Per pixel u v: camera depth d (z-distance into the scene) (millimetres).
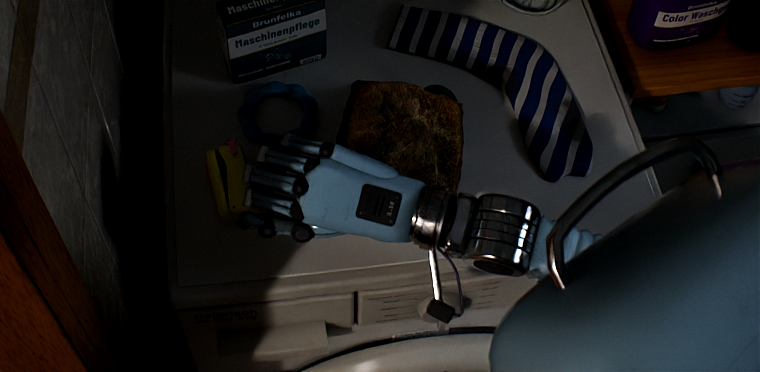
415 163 1008
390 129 1019
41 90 733
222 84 1170
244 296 998
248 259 1018
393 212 896
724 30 1344
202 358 1129
